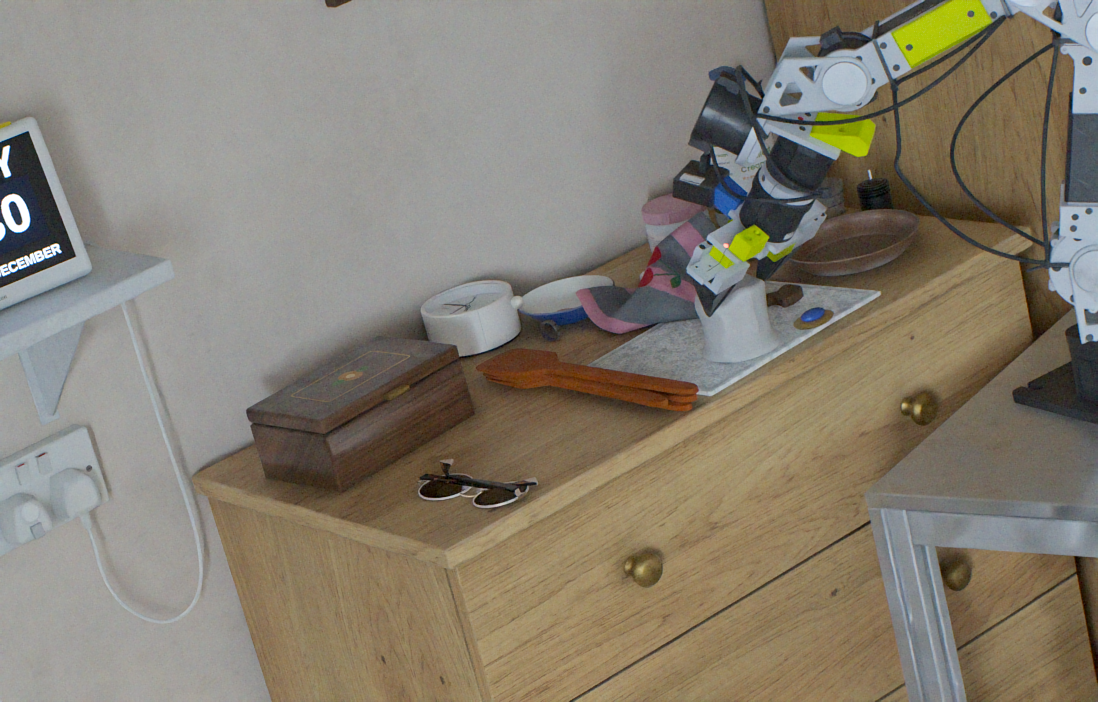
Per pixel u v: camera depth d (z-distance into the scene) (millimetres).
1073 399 2664
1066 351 2801
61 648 2908
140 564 2942
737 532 2773
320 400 2788
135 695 2968
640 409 2744
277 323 2980
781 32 3241
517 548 2623
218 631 3011
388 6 2983
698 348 2840
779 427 2779
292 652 2945
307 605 2867
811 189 2621
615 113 3178
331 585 2804
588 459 2664
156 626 2967
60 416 2856
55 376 2789
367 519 2683
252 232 2942
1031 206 3037
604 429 2722
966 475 2600
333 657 2871
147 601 2955
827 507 2835
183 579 2974
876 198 3008
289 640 2938
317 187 2976
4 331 2594
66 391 2855
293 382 3005
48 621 2893
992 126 3031
